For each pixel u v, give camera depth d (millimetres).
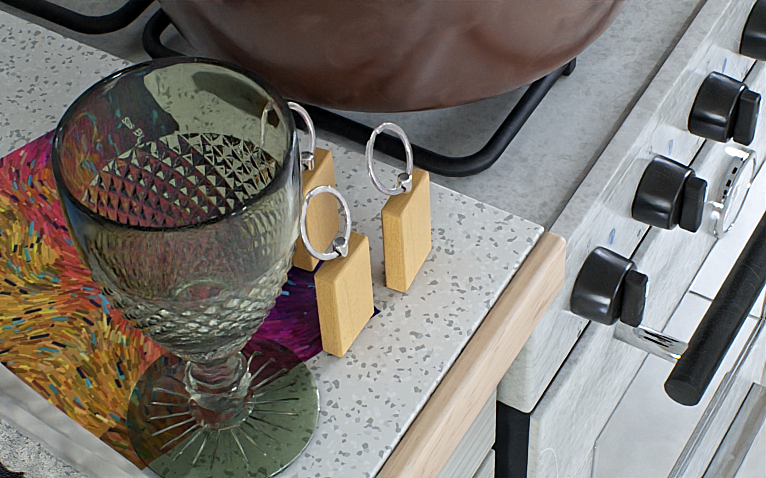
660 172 887
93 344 715
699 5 917
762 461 1727
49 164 787
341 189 770
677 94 894
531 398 861
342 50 761
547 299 753
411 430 681
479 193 833
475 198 831
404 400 690
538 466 905
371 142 678
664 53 894
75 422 682
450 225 753
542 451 897
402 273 717
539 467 906
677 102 898
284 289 731
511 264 736
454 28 747
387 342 710
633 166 866
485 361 705
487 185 836
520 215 822
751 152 1066
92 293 734
